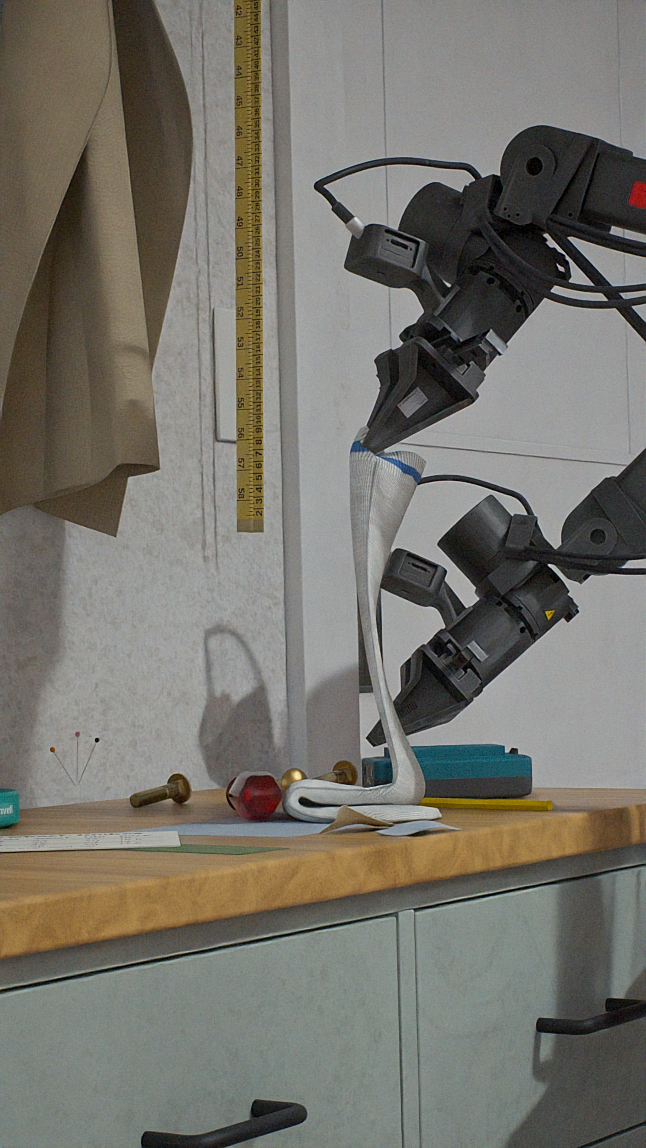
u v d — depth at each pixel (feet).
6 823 5.519
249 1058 4.590
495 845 5.236
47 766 6.422
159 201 6.425
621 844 5.720
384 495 5.744
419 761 6.089
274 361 7.339
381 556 5.772
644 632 9.484
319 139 7.462
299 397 7.329
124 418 6.018
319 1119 4.775
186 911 4.335
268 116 7.354
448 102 8.387
